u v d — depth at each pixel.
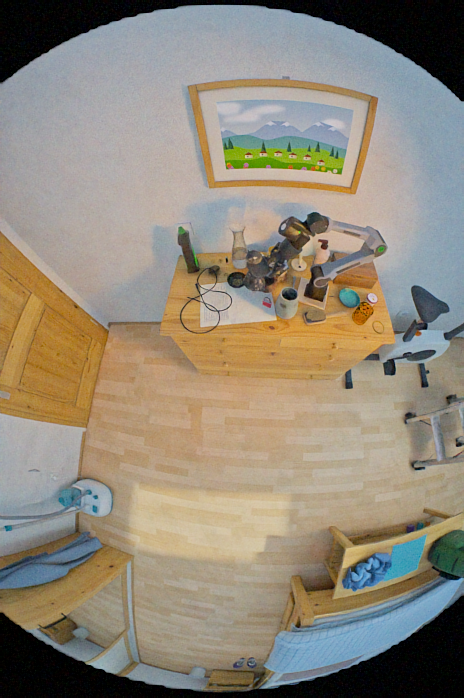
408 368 1.566
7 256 0.875
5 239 0.836
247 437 1.575
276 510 1.327
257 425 1.600
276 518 1.301
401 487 1.200
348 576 0.680
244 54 0.250
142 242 1.101
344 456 1.406
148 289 1.537
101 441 1.683
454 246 0.707
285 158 0.604
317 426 1.531
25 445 1.059
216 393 1.736
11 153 0.434
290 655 0.332
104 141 0.540
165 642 0.763
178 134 0.551
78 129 0.460
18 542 0.709
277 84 0.337
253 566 1.152
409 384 1.513
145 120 0.485
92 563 0.961
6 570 0.352
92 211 0.873
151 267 1.305
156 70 0.300
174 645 0.742
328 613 0.569
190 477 1.503
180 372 1.842
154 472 1.543
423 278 1.012
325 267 0.806
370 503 1.212
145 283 1.469
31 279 1.103
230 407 1.680
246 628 0.850
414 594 0.418
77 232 0.997
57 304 1.379
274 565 1.134
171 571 1.180
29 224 0.876
